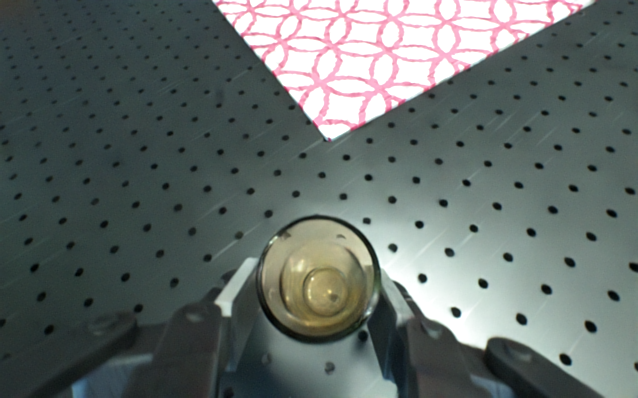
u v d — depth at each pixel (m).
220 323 0.059
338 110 0.210
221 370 0.066
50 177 0.207
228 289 0.077
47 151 0.218
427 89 0.219
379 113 0.207
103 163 0.208
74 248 0.175
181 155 0.206
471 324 0.138
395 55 0.237
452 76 0.225
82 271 0.172
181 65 0.259
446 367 0.052
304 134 0.207
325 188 0.183
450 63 0.226
